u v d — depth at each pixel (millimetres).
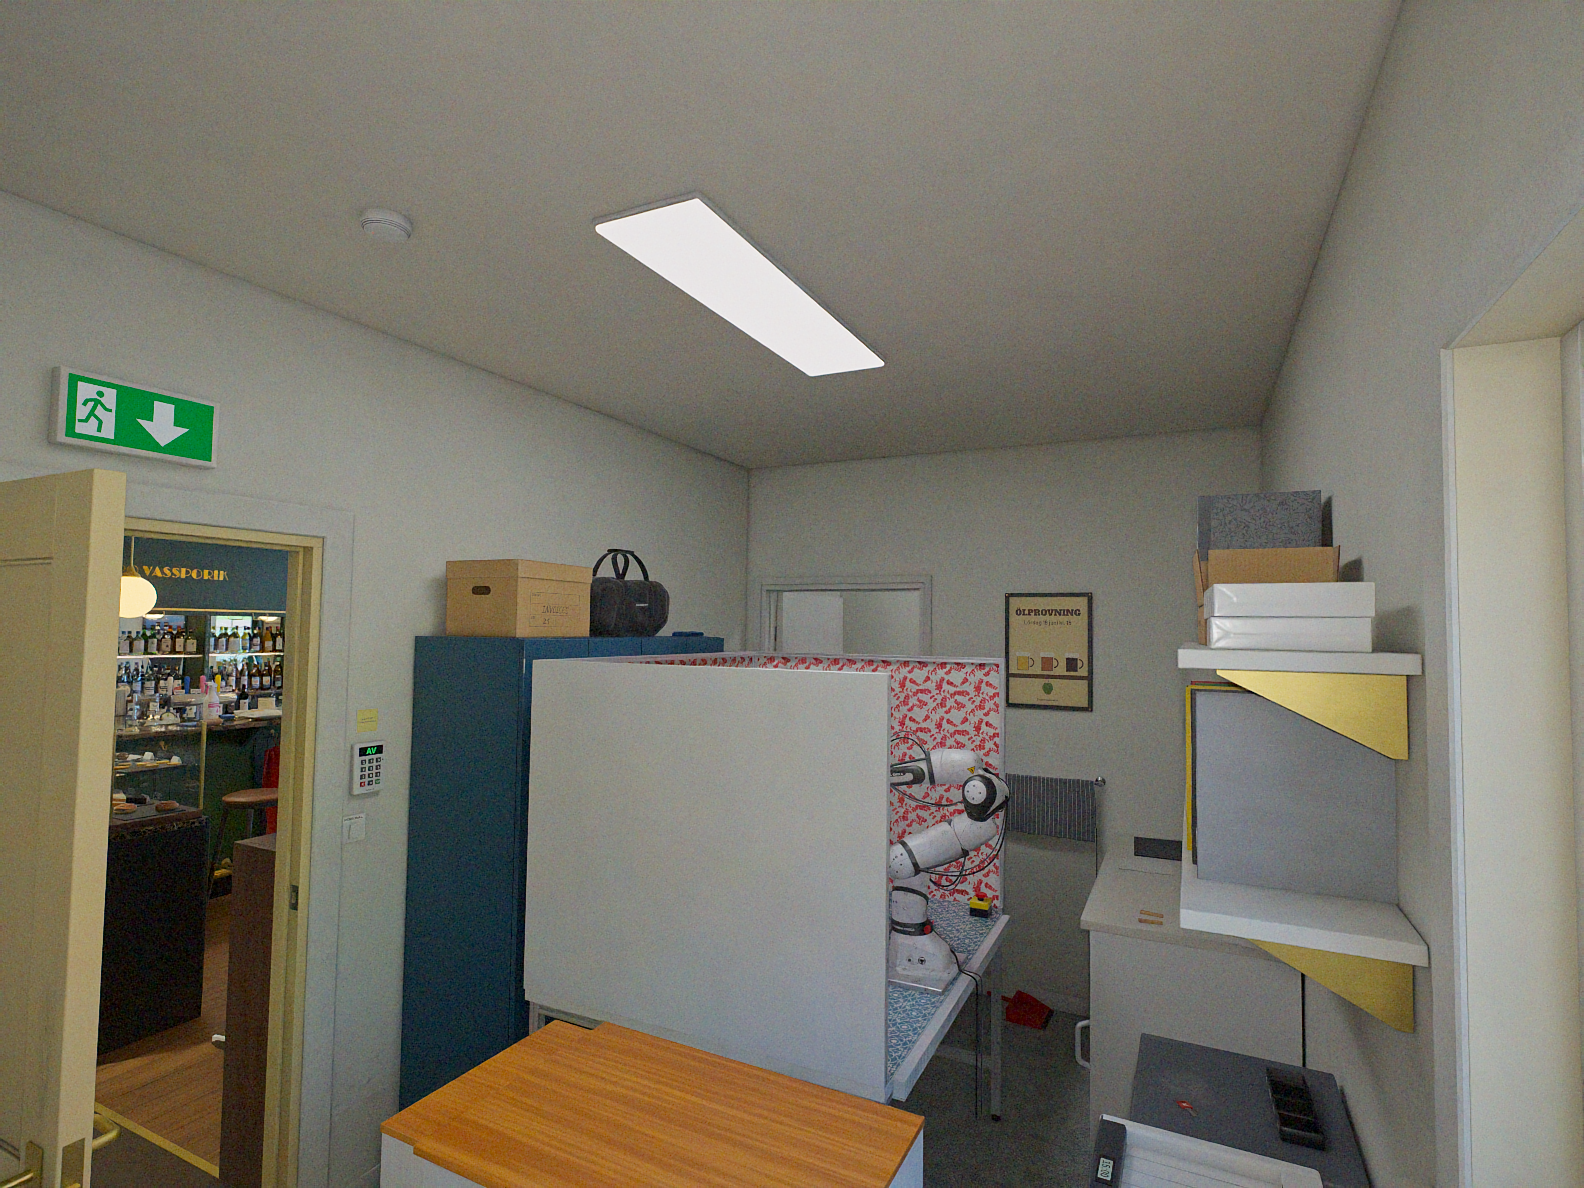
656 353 2814
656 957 2157
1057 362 2850
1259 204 1785
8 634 1291
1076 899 3907
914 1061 1994
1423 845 1133
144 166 1697
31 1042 1185
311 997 2408
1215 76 1377
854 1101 1581
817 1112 1543
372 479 2612
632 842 2209
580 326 2570
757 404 3439
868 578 4447
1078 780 3859
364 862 2577
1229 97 1431
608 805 2251
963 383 3107
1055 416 3564
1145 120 1498
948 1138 2915
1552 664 938
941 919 2968
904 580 4359
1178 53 1324
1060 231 1918
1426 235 1095
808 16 1255
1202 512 1952
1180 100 1441
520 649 2526
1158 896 2883
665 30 1289
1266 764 1356
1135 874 3142
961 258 2064
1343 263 1685
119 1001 3452
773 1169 1379
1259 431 3655
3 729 1283
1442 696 998
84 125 1559
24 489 1277
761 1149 1431
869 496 4485
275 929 2429
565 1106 1551
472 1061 2533
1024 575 4089
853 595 6031
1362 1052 1559
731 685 2094
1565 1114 915
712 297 2254
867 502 4489
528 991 2356
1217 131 1528
